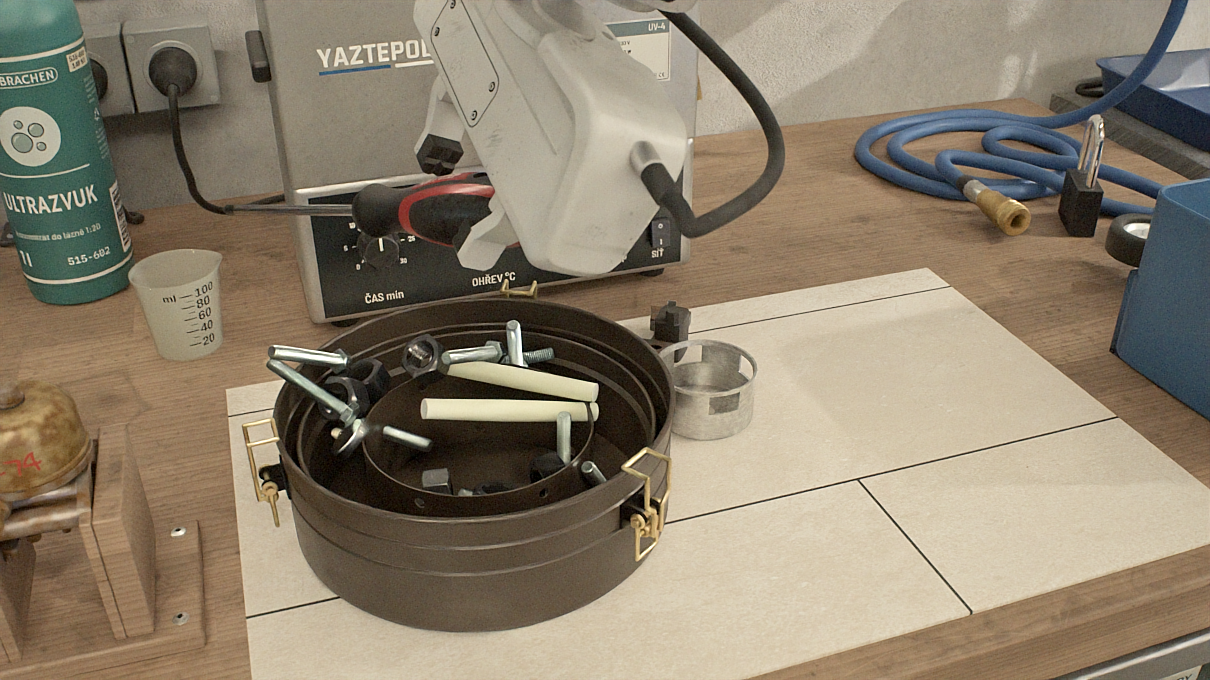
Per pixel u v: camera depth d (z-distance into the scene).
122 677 0.522
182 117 0.985
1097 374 0.749
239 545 0.600
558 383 0.619
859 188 1.026
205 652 0.536
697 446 0.676
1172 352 0.713
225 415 0.712
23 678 0.512
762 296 0.840
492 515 0.556
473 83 0.501
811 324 0.804
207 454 0.676
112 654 0.522
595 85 0.425
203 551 0.599
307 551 0.570
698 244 0.925
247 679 0.521
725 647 0.535
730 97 1.155
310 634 0.543
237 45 0.971
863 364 0.756
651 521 0.539
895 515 0.619
